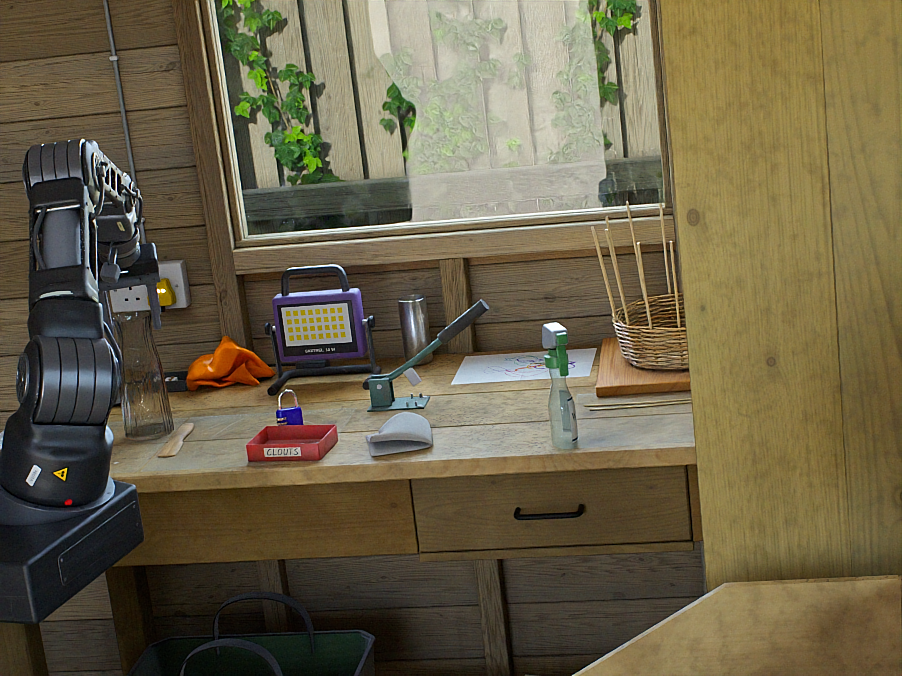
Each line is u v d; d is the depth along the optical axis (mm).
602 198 3906
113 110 3204
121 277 2756
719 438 1601
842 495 1598
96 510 2207
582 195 3859
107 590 3477
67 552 2132
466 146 3902
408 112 3925
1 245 3310
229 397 3068
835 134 1510
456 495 2655
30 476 2169
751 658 1576
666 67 1517
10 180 3272
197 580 3440
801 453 1593
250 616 3443
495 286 3182
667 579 3286
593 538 2639
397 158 3947
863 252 1534
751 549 1625
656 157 3820
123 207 2658
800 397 1579
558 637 3353
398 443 2702
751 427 1593
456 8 3839
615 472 2605
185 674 3237
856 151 1511
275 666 2964
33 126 3236
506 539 2662
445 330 2860
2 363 3378
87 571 2175
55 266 2234
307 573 3399
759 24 1495
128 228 2689
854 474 1590
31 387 2137
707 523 1625
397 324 3231
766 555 1625
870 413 1573
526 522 2649
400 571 3367
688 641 1580
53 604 2105
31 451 2157
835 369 1567
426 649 3404
